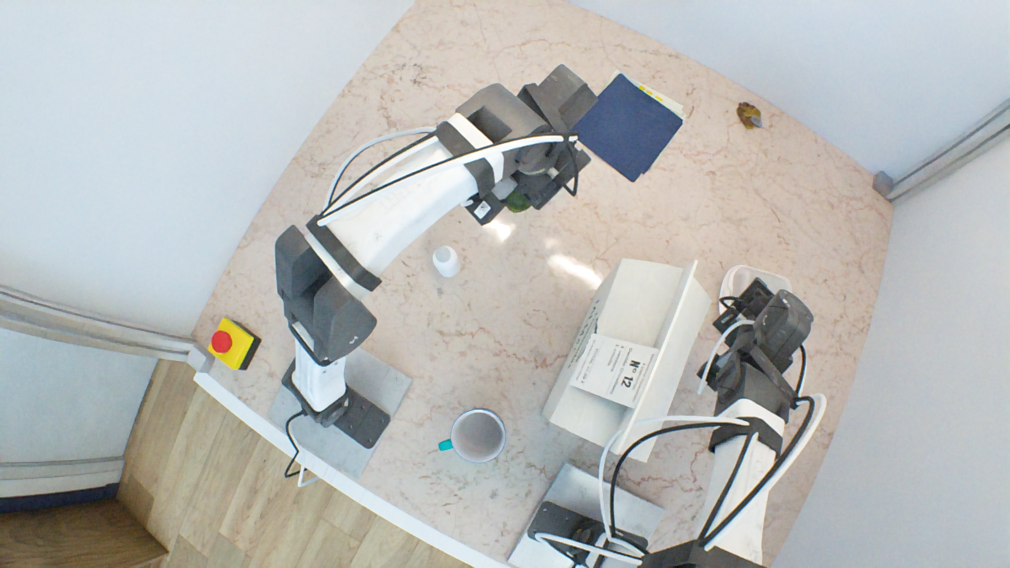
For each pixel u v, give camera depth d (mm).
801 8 656
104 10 335
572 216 861
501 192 609
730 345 648
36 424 888
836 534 597
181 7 450
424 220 429
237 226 819
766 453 408
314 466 763
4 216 311
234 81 628
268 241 849
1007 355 388
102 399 1222
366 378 781
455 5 972
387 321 818
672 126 886
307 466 763
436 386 795
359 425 754
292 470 1433
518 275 837
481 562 730
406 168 415
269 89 716
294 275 400
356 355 789
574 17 965
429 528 743
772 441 416
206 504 1389
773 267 842
